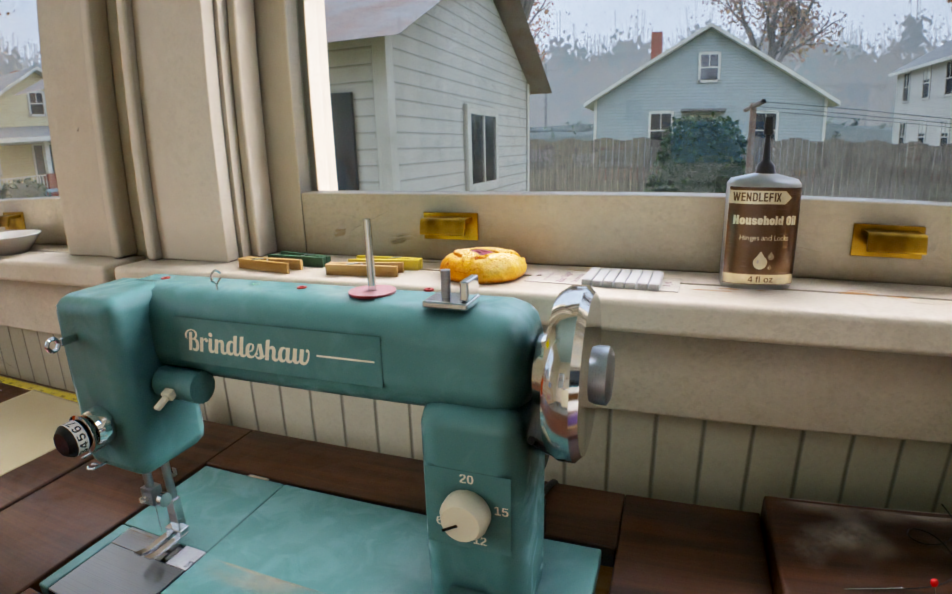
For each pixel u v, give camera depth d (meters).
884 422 0.429
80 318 0.336
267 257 0.567
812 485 0.478
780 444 0.478
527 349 0.289
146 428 0.359
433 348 0.293
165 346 0.358
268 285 0.354
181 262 0.607
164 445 0.374
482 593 0.317
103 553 0.401
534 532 0.334
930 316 0.364
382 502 0.479
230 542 0.421
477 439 0.293
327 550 0.414
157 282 0.372
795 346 0.437
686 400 0.478
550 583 0.378
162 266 0.588
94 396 0.352
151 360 0.360
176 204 0.600
